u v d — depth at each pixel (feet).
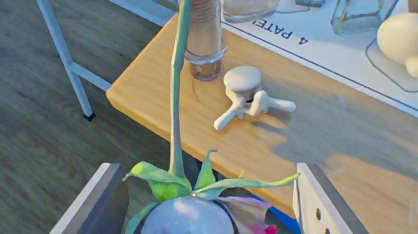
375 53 1.063
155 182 0.416
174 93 0.489
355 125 0.963
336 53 1.075
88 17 4.844
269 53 1.100
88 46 4.600
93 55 4.522
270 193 0.899
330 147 0.940
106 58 4.481
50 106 4.212
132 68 1.119
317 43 1.099
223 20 1.175
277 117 0.995
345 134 0.953
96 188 0.377
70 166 3.825
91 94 4.242
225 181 0.423
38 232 3.519
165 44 1.153
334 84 1.029
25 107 4.236
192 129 1.000
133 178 3.699
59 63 4.509
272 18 1.161
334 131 0.960
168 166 3.728
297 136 0.963
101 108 4.138
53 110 4.182
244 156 0.949
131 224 0.408
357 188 0.884
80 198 0.356
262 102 0.813
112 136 3.952
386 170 0.898
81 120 4.084
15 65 4.556
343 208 0.331
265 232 0.455
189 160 1.575
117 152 3.855
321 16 1.148
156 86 1.079
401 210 0.850
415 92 0.991
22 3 5.087
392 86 1.006
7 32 4.843
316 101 1.008
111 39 4.622
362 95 1.004
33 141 4.009
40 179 3.784
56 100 4.245
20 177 3.815
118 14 4.822
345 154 0.927
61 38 3.096
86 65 4.456
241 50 1.115
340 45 1.088
